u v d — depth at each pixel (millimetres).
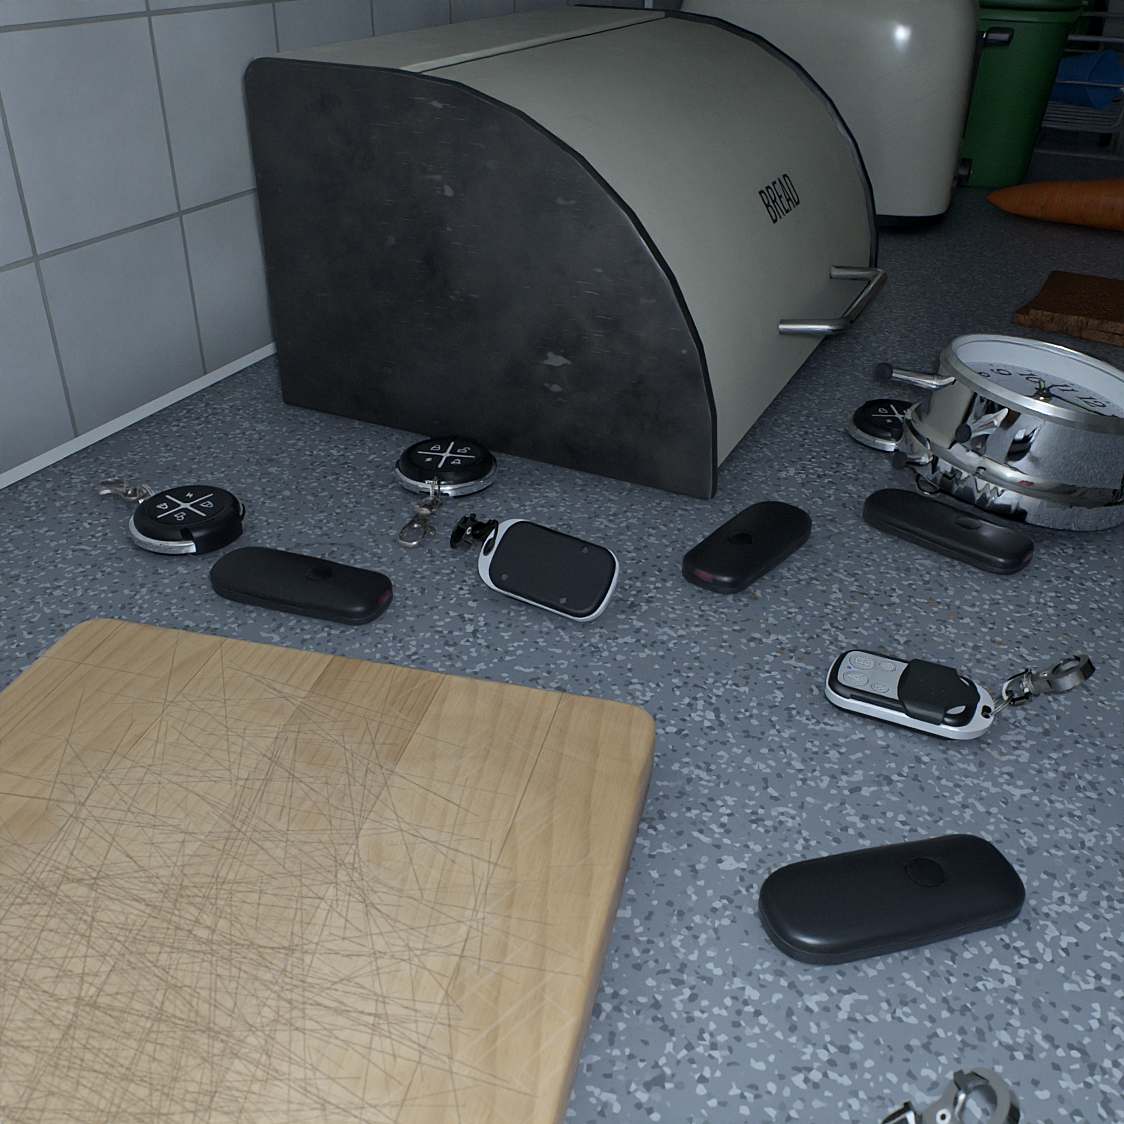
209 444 595
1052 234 1000
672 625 456
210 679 384
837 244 736
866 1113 274
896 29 914
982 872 328
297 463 578
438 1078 256
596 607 450
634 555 503
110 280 583
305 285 595
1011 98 1102
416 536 515
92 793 335
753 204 621
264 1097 252
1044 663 438
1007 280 877
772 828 358
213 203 637
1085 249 959
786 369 652
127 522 521
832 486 566
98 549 500
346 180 553
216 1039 264
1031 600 477
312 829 324
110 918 294
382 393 606
